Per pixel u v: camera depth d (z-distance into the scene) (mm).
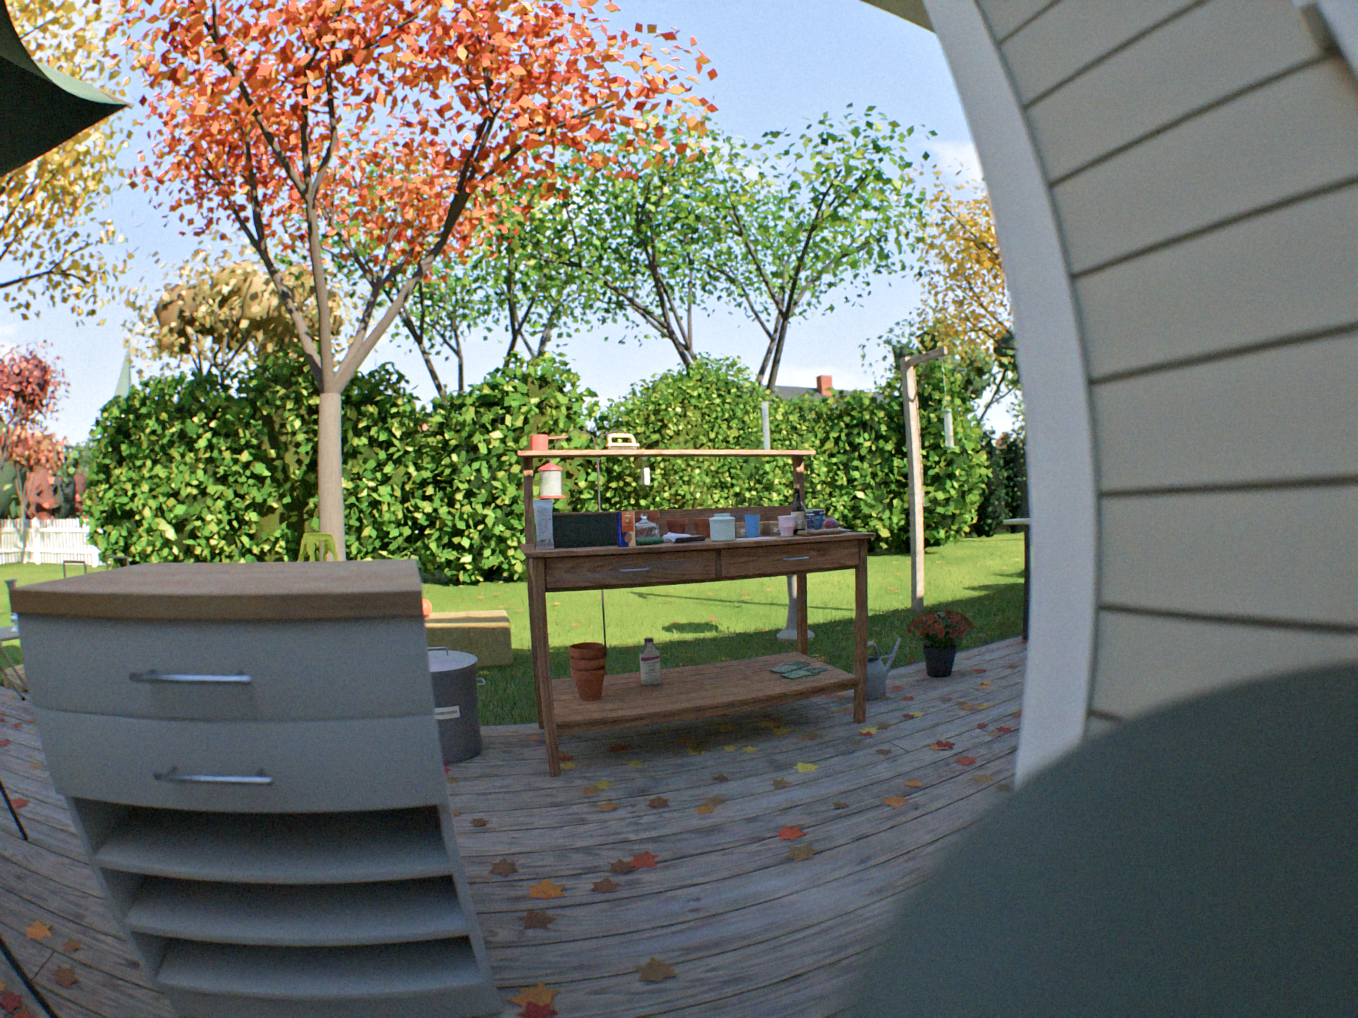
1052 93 448
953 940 100
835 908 1161
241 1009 519
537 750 2290
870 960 103
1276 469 289
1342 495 226
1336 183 180
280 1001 571
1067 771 174
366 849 766
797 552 2396
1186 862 95
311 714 676
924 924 110
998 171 544
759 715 2697
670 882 1337
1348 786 78
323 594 692
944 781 1783
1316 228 214
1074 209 465
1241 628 316
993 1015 71
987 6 490
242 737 616
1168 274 374
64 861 650
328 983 639
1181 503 385
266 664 650
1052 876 114
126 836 536
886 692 2887
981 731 2172
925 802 1655
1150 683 404
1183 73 287
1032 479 553
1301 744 119
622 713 2149
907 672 3206
